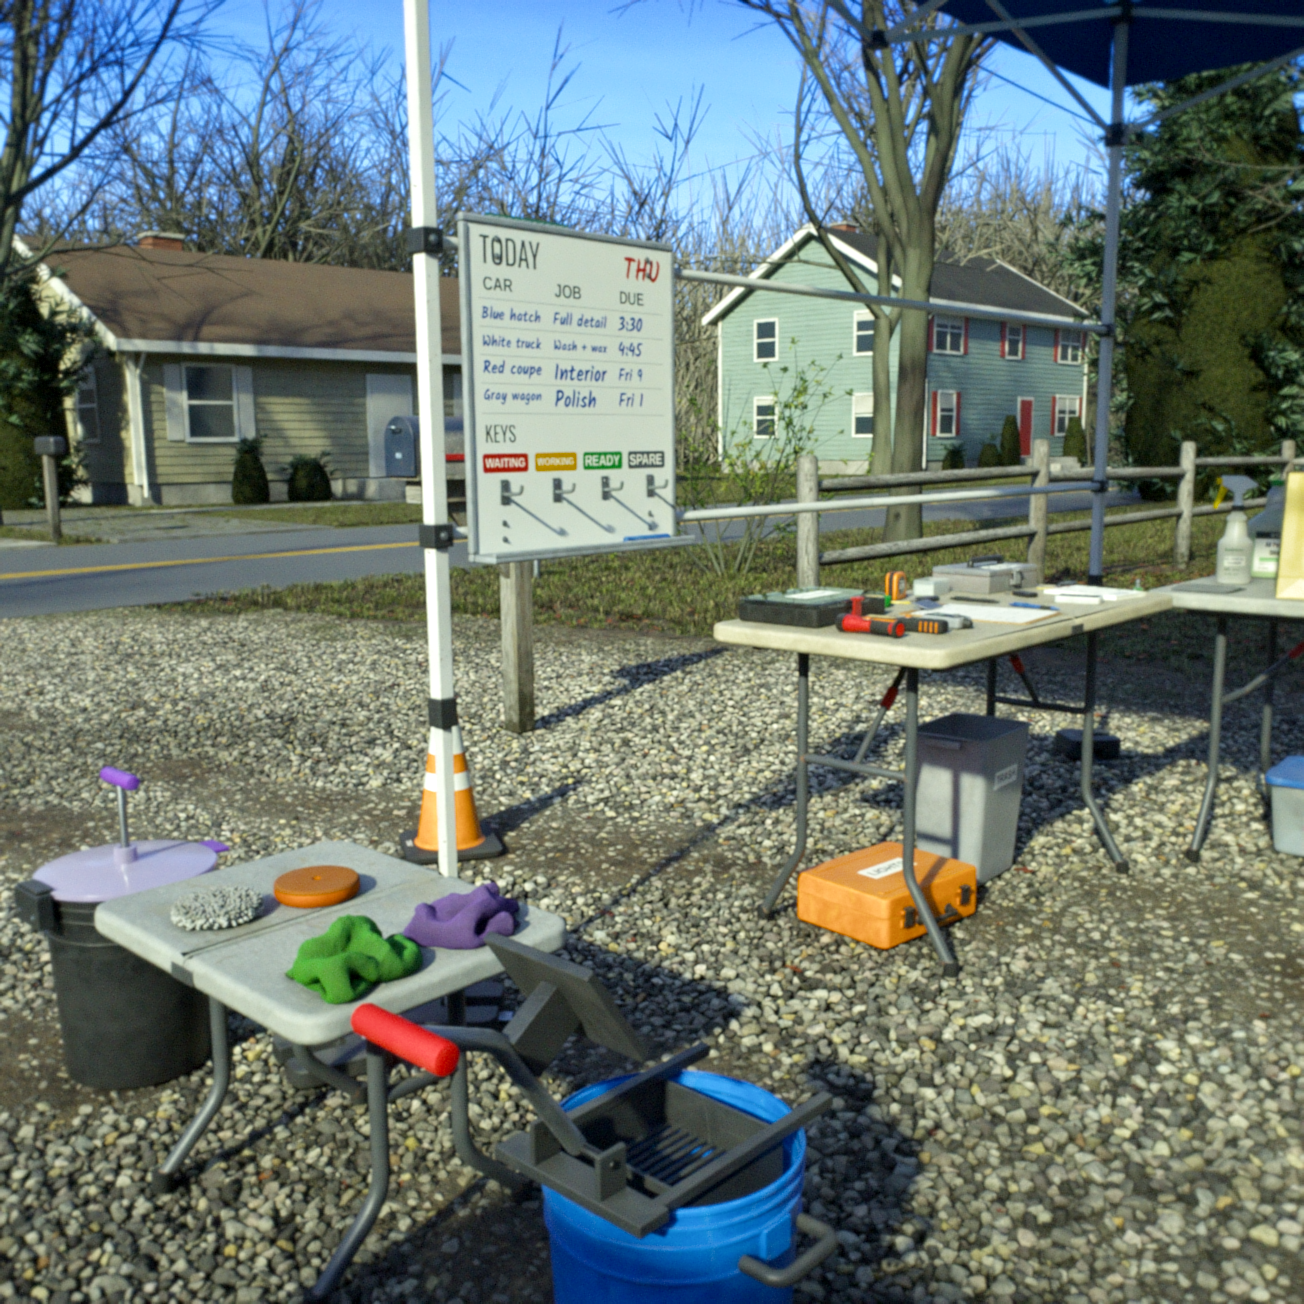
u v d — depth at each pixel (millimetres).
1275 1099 2261
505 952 1314
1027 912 3165
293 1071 2323
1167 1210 1942
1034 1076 2362
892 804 4125
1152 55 4315
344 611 9101
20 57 17236
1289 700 5673
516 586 5054
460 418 4782
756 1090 1579
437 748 2500
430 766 3630
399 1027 1160
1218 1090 2292
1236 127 21302
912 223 11942
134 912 1929
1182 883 3356
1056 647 7375
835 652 2697
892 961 2878
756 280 3039
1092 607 3148
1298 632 7744
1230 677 6311
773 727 5242
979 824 3283
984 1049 2467
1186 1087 2324
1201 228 21601
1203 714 5395
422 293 2350
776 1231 1375
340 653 7165
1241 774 4454
